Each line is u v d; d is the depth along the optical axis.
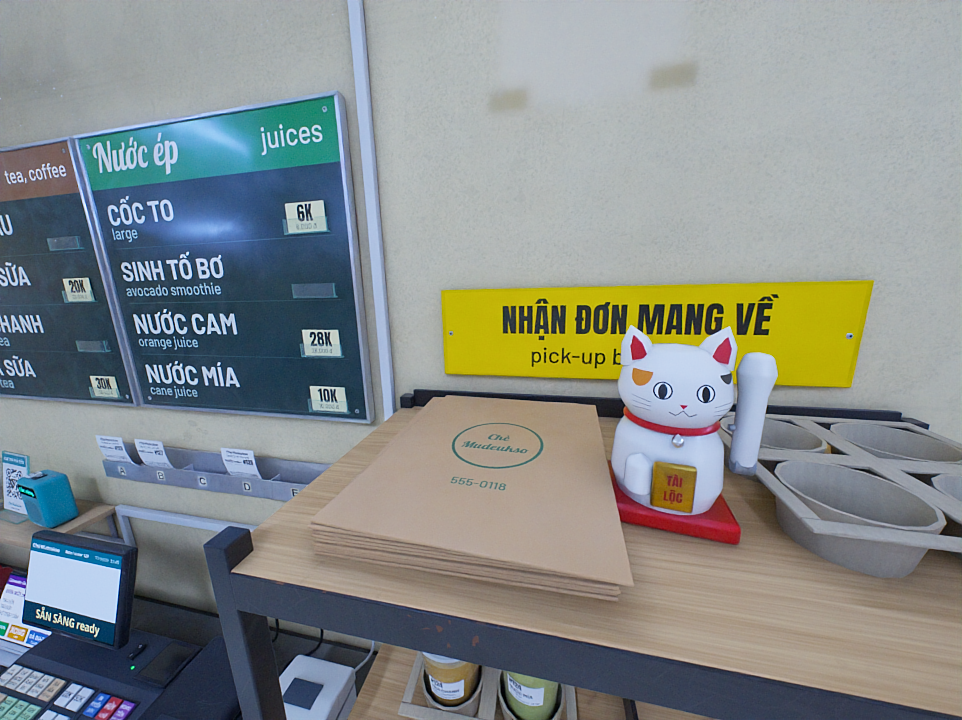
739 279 0.445
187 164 0.569
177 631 0.794
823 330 0.425
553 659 0.196
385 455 0.346
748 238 0.433
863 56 0.374
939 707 0.158
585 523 0.241
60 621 0.646
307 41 0.501
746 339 0.446
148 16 0.547
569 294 0.482
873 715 0.162
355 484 0.296
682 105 0.419
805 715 0.169
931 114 0.372
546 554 0.214
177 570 0.839
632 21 0.412
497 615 0.207
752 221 0.429
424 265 0.535
